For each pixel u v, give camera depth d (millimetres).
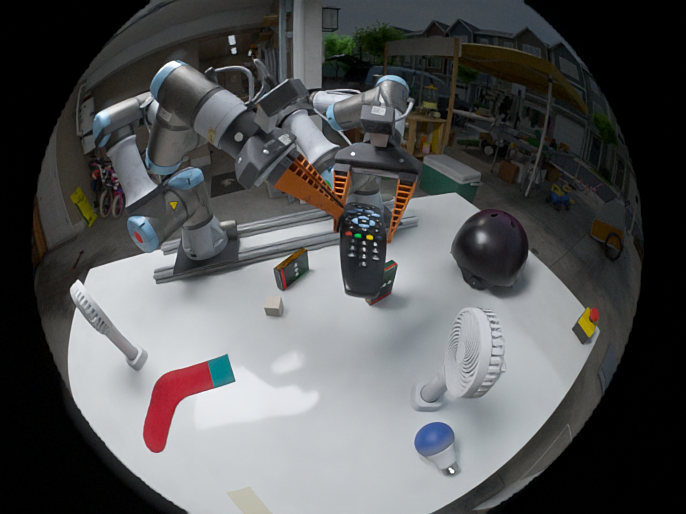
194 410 304
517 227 487
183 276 548
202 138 315
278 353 416
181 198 447
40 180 944
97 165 1845
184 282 542
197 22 1785
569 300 473
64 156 1340
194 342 415
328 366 399
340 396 354
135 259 599
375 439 292
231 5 1704
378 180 638
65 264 1496
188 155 3201
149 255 617
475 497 442
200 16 1734
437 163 2301
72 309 1092
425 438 249
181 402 310
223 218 2148
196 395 328
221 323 458
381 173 342
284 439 290
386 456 267
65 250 1692
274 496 203
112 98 1978
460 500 462
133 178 339
